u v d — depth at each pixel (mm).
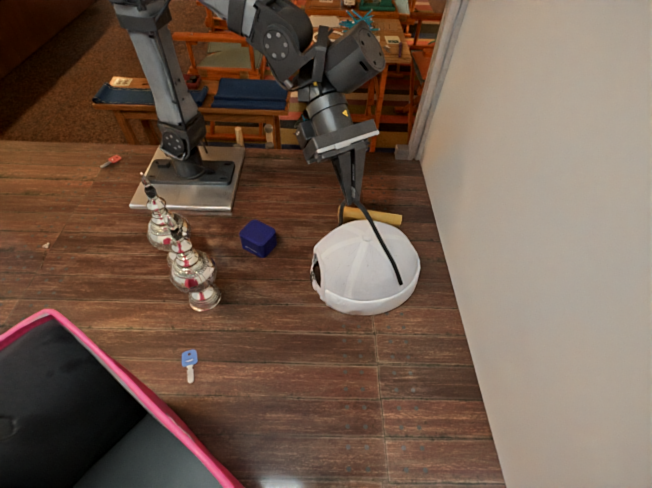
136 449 450
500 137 484
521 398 420
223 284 625
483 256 524
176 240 474
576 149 342
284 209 746
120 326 569
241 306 598
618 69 296
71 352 324
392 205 763
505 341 458
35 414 324
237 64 2136
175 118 638
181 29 3496
